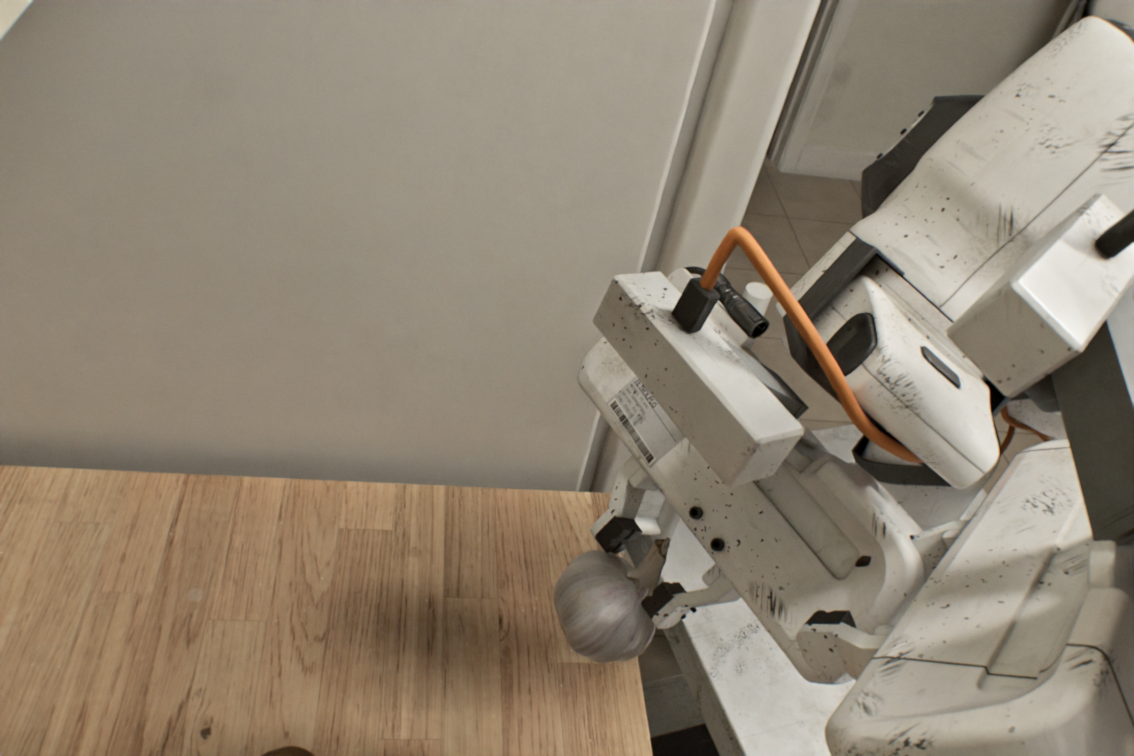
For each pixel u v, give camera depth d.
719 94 0.592
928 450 0.342
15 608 0.653
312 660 0.661
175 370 0.715
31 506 0.714
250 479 0.767
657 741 1.357
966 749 0.241
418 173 0.613
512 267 0.672
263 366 0.719
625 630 0.449
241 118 0.576
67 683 0.621
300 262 0.655
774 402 0.328
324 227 0.636
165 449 0.775
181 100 0.565
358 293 0.677
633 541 1.031
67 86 0.554
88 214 0.615
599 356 0.481
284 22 0.537
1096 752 0.233
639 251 0.671
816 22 2.943
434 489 0.791
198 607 0.676
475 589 0.726
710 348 0.339
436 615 0.704
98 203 0.610
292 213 0.626
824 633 0.342
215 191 0.610
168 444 0.771
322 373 0.729
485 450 0.806
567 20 0.549
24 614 0.651
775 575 0.406
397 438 0.787
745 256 2.787
